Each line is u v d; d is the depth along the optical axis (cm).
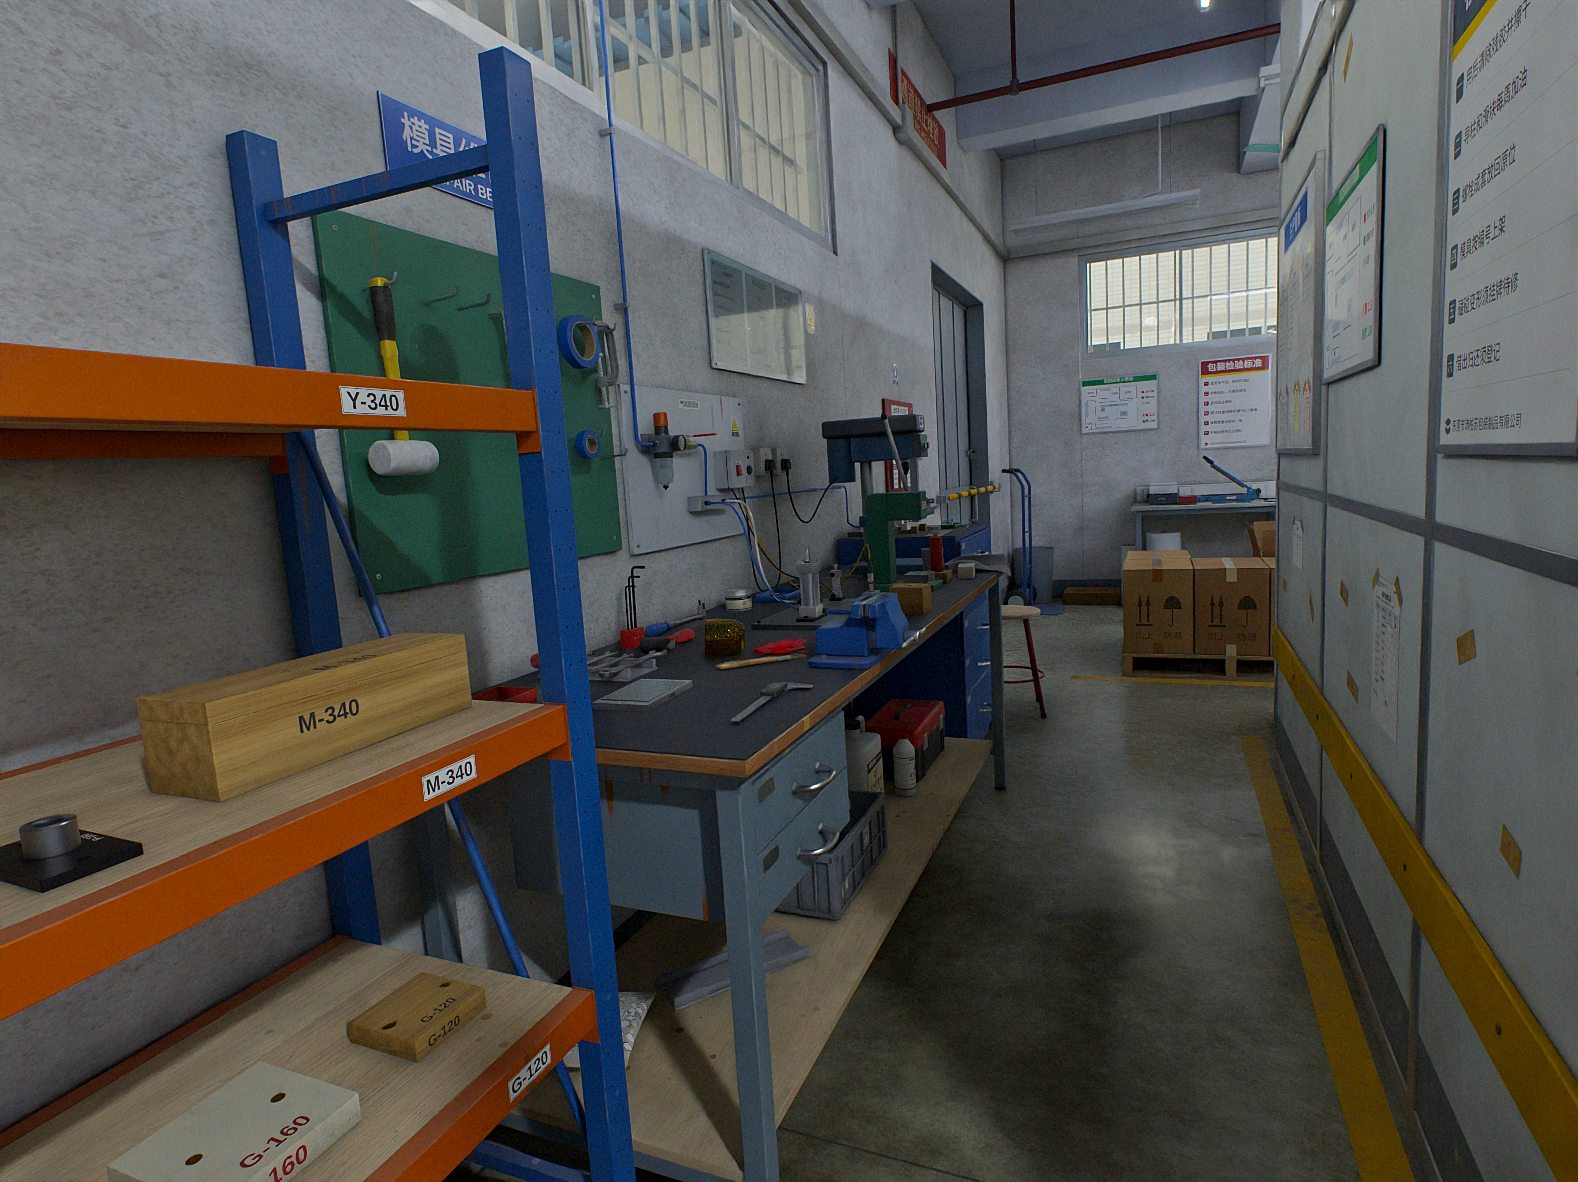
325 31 136.4
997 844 276.0
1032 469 739.9
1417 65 145.0
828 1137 159.2
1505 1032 106.0
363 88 142.9
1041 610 686.5
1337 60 209.9
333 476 137.2
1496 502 112.1
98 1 107.2
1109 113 532.5
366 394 83.6
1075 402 718.7
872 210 395.6
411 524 149.5
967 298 614.5
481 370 165.1
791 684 151.8
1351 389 197.0
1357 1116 156.4
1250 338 669.5
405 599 150.1
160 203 113.7
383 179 112.4
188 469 116.8
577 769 112.6
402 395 87.5
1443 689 133.9
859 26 380.1
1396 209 158.5
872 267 395.1
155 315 113.1
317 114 135.1
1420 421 144.8
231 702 83.4
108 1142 93.7
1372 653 179.1
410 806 88.2
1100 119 541.2
